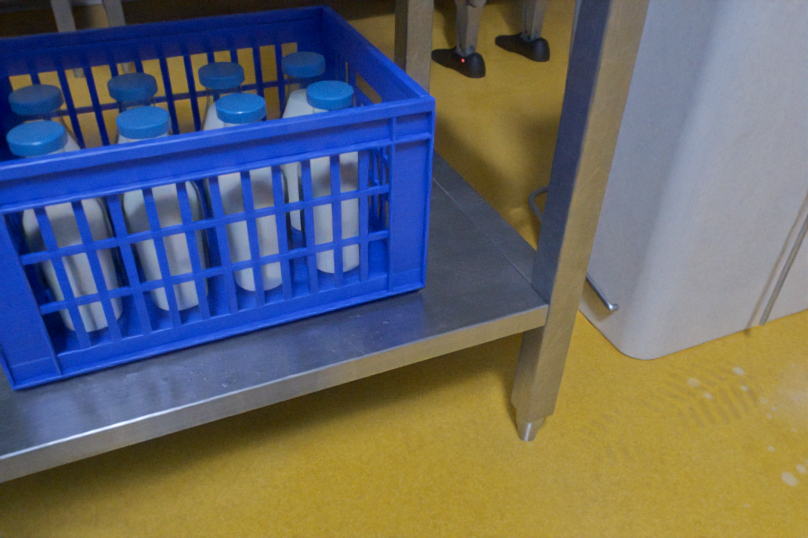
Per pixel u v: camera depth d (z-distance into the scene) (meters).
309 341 0.679
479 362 1.000
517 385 0.844
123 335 0.664
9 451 0.568
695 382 0.976
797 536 0.786
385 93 0.690
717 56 0.726
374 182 0.781
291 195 0.779
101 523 0.784
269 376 0.640
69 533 0.773
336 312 0.715
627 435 0.898
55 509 0.797
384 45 2.058
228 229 0.674
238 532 0.778
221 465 0.850
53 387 0.625
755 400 0.950
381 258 0.771
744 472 0.855
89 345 0.621
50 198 0.530
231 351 0.666
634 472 0.852
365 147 0.609
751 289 0.996
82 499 0.808
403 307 0.723
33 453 0.573
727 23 0.704
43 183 0.523
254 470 0.845
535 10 1.918
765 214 0.895
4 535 0.770
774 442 0.893
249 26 0.797
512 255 0.801
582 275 0.724
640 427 0.909
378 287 0.719
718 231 0.876
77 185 0.534
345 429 0.898
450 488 0.829
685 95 0.775
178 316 0.641
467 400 0.941
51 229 0.546
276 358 0.659
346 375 0.669
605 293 1.014
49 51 0.731
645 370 0.993
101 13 2.254
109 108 0.788
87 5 2.320
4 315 0.572
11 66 0.725
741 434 0.902
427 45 0.940
